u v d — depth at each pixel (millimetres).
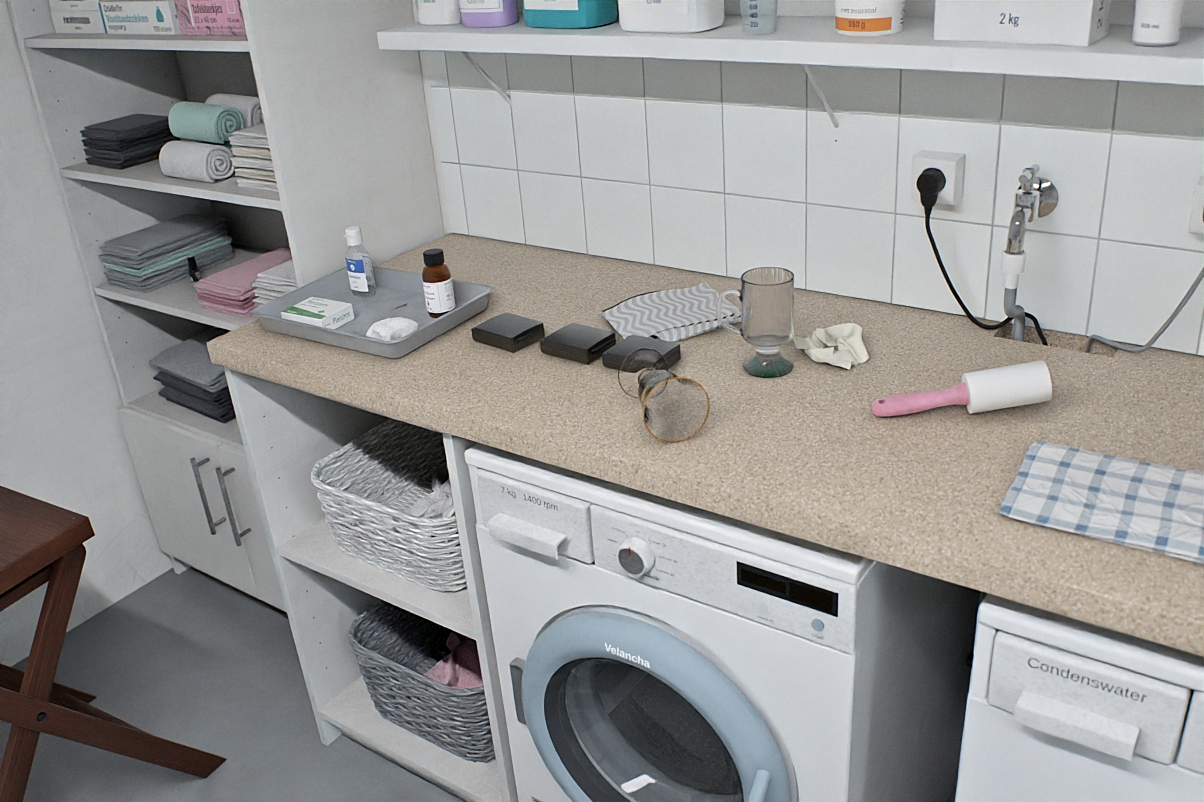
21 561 1708
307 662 2111
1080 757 1141
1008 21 1277
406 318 1721
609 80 1848
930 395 1365
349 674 2218
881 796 1525
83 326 2493
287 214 1911
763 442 1348
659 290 1843
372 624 2139
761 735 1385
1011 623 1121
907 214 1636
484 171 2102
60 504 2535
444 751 2037
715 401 1457
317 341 1748
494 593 1636
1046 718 1108
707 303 1714
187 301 2308
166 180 2132
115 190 2443
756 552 1289
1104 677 1078
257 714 2307
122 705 2360
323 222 1976
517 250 2092
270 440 1923
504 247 2115
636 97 1831
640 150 1871
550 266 1994
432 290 1769
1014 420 1349
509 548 1568
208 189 2036
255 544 2447
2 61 2213
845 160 1658
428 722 2009
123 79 2402
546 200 2041
